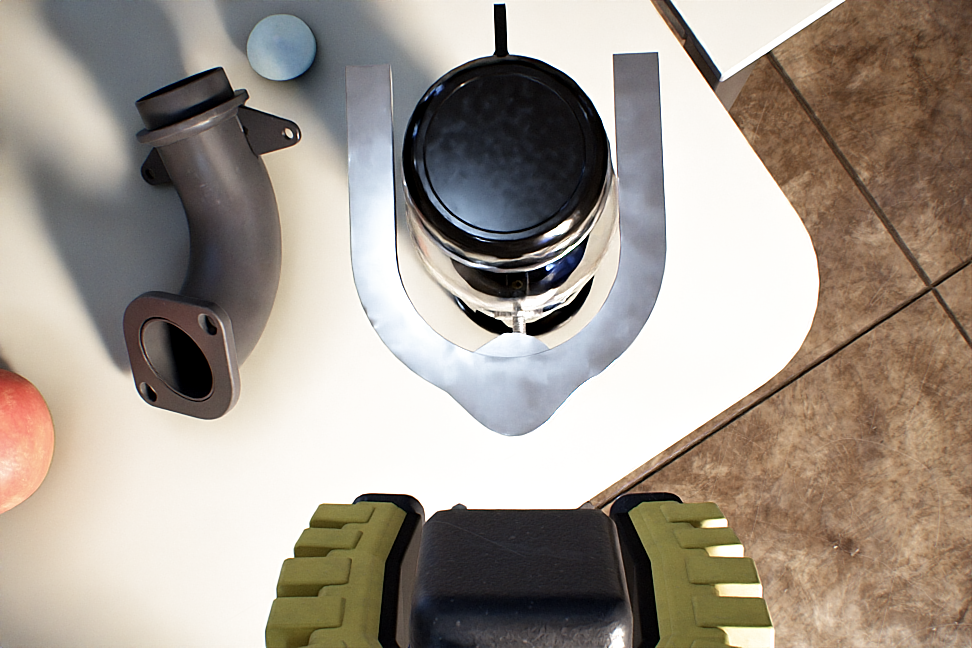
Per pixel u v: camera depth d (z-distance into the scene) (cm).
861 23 153.1
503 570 14.0
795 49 153.2
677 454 151.0
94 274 77.4
